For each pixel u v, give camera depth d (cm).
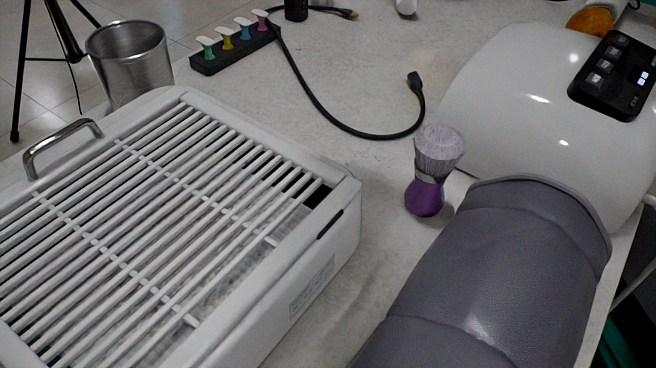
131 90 44.4
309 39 61.2
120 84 43.8
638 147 36.9
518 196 34.1
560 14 68.1
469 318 27.1
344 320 34.5
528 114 39.7
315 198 35.6
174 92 39.5
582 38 44.6
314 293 32.7
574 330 29.0
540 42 44.0
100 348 24.6
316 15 65.6
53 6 147.0
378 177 44.5
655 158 37.1
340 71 56.4
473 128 42.1
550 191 34.0
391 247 39.1
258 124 38.5
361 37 61.9
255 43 58.1
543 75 40.6
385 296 35.9
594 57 41.0
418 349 26.5
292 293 29.8
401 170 45.2
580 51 42.5
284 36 61.5
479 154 42.7
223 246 32.9
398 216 41.3
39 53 193.2
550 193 33.8
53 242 29.4
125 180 33.4
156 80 45.1
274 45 59.9
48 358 24.2
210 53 54.9
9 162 44.5
